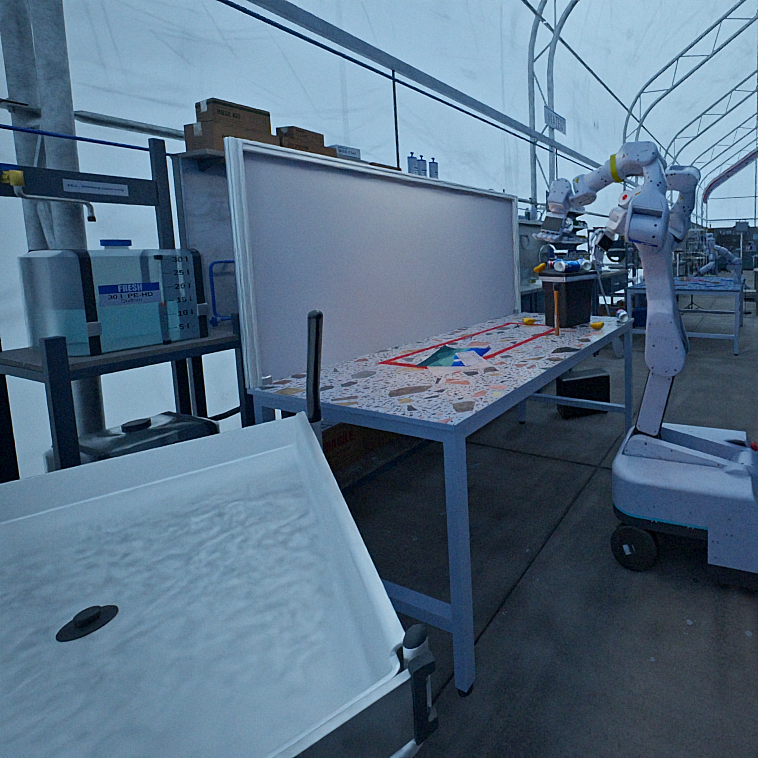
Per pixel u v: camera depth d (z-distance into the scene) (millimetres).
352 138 2790
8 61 1470
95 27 1698
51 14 1394
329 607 601
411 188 1939
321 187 1539
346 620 579
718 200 20414
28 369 1119
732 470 1502
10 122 1508
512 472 2218
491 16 4194
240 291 1293
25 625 577
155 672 511
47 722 457
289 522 790
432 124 3478
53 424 1084
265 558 698
